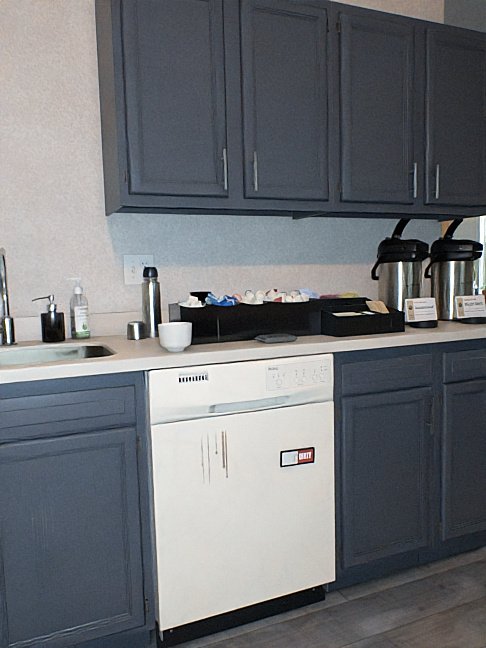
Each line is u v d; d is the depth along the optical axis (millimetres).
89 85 1943
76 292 1912
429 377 1876
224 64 1802
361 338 1745
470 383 1951
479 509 2037
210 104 1802
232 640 1657
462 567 2029
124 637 1533
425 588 1901
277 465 1644
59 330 1859
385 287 2166
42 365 1364
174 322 1608
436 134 2186
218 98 1801
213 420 1547
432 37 2126
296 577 1706
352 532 1797
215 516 1576
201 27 1768
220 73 1797
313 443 1689
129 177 1712
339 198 2043
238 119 1857
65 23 1895
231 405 1583
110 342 1817
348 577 1926
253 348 1581
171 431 1500
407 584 1928
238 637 1670
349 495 1779
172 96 1749
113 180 1807
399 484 1872
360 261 2470
